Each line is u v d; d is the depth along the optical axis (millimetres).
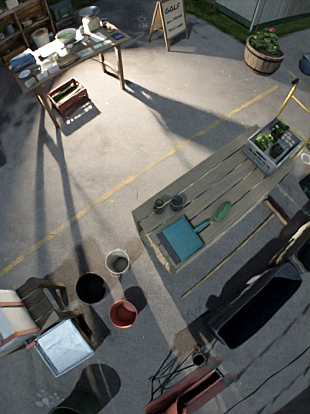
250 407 1731
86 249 2233
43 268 2165
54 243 2245
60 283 2037
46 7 2785
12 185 2441
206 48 3188
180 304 2081
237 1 3111
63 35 2152
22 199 2388
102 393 1795
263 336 1969
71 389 1794
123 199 2394
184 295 2085
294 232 2293
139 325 2017
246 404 1745
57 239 2258
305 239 1744
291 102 2872
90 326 2005
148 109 2758
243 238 2275
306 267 1824
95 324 2012
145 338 1979
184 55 3113
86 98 2821
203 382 1384
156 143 2603
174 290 2121
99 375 1854
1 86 2973
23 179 2464
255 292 1624
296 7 3362
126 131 2653
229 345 1609
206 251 2236
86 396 1688
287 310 2042
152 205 1739
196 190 1779
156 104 2785
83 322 2011
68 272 2160
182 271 2177
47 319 1415
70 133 2650
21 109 2796
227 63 3080
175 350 1944
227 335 1828
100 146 2589
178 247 1641
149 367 1891
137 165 2515
